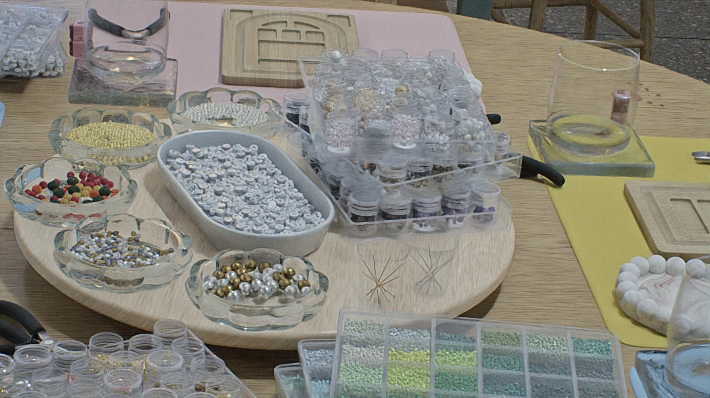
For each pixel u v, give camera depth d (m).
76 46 1.723
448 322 1.341
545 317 1.359
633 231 1.506
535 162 1.581
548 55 1.881
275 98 1.712
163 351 1.270
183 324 1.237
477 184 1.423
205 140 1.476
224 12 1.892
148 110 1.664
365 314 1.267
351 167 1.406
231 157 1.452
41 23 1.746
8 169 1.524
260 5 1.951
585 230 1.501
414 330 1.272
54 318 1.300
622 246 1.478
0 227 1.425
